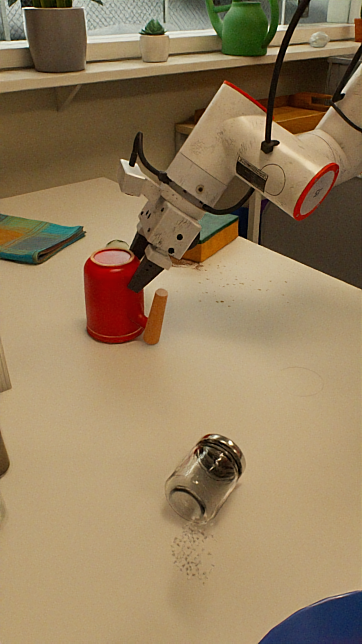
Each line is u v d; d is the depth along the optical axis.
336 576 0.467
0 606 0.446
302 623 0.353
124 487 0.552
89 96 1.520
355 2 2.113
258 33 1.558
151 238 0.690
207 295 0.898
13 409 0.657
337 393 0.678
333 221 1.307
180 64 1.462
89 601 0.449
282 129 0.654
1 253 1.016
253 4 1.541
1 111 1.390
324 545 0.493
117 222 1.186
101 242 1.092
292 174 0.626
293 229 1.393
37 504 0.535
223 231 1.048
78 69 1.321
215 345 0.772
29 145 1.472
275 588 0.458
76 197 1.332
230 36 1.595
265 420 0.636
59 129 1.506
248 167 0.656
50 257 1.032
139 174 0.675
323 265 1.358
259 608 0.443
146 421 0.637
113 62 1.492
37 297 0.897
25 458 0.588
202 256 0.997
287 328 0.809
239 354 0.752
